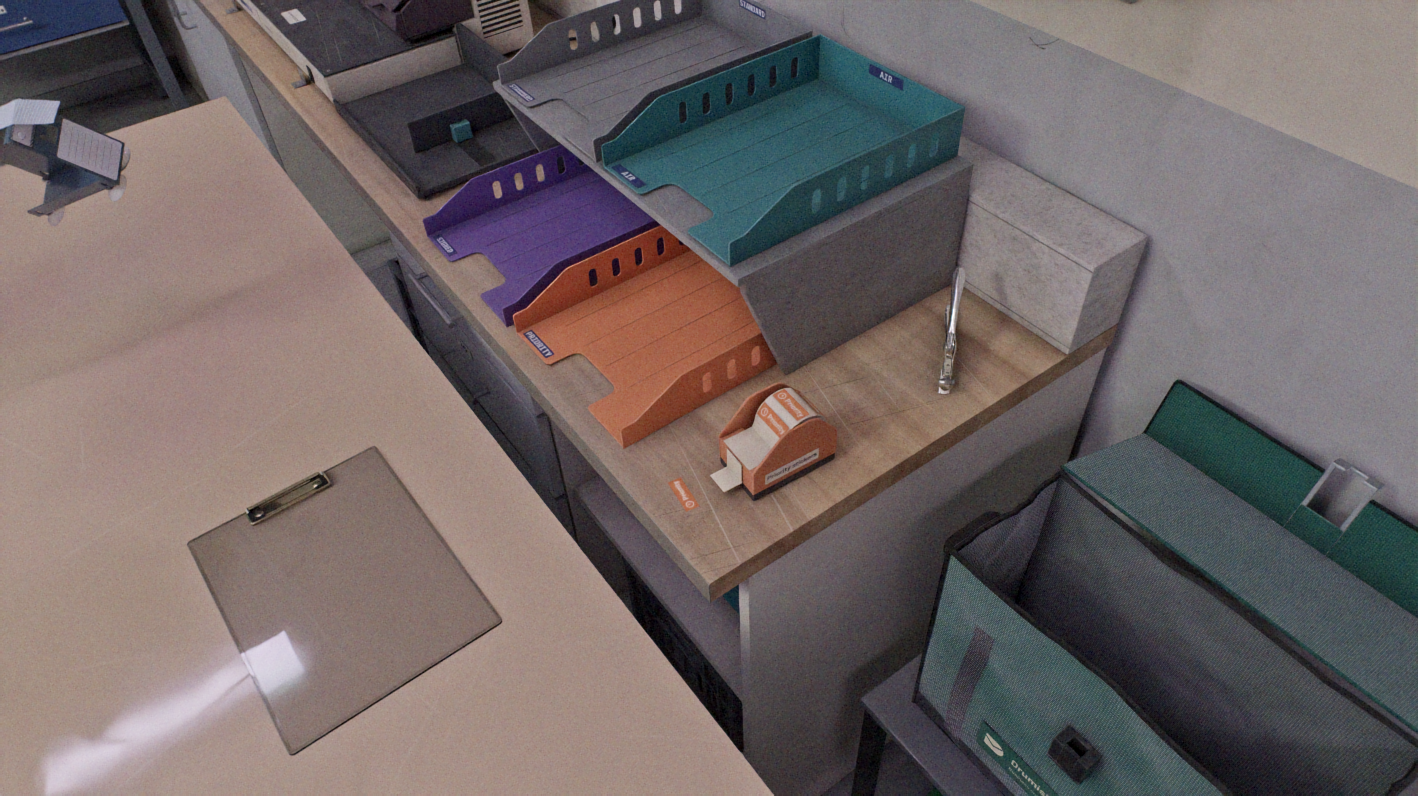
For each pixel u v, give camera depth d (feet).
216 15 6.539
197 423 3.984
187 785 2.896
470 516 3.577
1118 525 3.308
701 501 3.389
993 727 3.477
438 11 5.475
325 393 4.079
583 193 4.781
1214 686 3.275
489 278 4.347
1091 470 3.481
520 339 4.043
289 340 4.334
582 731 2.963
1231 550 3.265
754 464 3.308
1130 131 3.564
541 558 3.429
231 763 2.939
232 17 6.504
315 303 4.515
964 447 3.753
